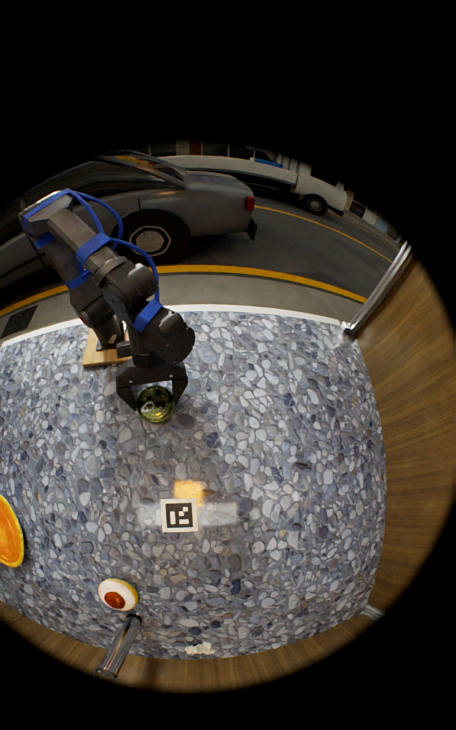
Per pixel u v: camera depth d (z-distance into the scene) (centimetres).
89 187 78.2
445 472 18.4
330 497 42.2
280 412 48.5
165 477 45.0
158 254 159.8
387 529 36.0
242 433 47.3
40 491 43.7
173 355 29.0
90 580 37.2
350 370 51.8
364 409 48.3
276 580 36.9
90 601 35.1
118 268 22.2
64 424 48.6
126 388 40.1
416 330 26.5
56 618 31.4
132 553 40.0
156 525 42.0
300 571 37.1
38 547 39.0
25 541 39.2
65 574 37.2
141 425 48.2
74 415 49.2
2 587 32.0
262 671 18.9
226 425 47.9
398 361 36.6
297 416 48.2
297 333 55.2
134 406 45.0
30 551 38.4
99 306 39.7
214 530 41.5
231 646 30.2
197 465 45.6
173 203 106.9
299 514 41.6
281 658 22.5
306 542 39.4
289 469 44.7
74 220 17.5
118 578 37.9
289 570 37.5
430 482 23.3
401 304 29.1
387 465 42.5
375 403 48.8
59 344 55.9
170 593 36.9
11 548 35.7
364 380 50.9
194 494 43.9
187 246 152.1
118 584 33.9
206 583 37.6
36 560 37.7
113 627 32.5
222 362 52.3
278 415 48.3
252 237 142.3
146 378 38.7
